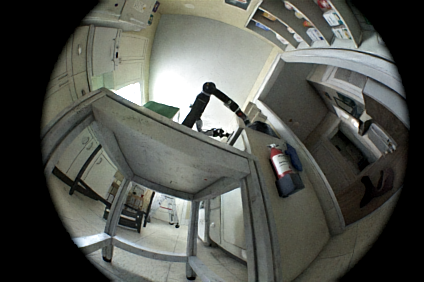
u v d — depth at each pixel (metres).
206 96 0.726
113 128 0.082
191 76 1.870
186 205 2.201
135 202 1.471
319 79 1.347
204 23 1.048
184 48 1.402
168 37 1.145
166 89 2.009
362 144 0.984
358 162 1.469
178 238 0.606
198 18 0.943
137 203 1.488
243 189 0.158
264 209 0.113
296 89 2.030
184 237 0.694
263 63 1.679
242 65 1.741
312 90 1.969
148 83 1.808
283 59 1.112
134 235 0.268
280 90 2.103
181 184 0.311
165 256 0.122
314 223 0.216
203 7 0.607
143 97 1.815
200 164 0.136
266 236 0.077
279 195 0.313
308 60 0.668
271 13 0.331
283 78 1.875
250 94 2.123
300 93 2.094
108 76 0.538
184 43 1.322
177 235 0.711
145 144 0.105
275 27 0.556
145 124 0.104
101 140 0.098
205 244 0.561
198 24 1.050
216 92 0.692
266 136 0.710
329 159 2.090
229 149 0.174
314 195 0.375
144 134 0.095
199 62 1.666
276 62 1.219
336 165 1.755
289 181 0.296
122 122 0.080
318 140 2.704
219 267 0.188
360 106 0.527
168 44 1.264
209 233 0.588
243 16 0.722
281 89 2.081
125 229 0.270
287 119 2.729
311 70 1.547
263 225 0.090
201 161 0.130
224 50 1.511
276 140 0.736
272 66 1.333
